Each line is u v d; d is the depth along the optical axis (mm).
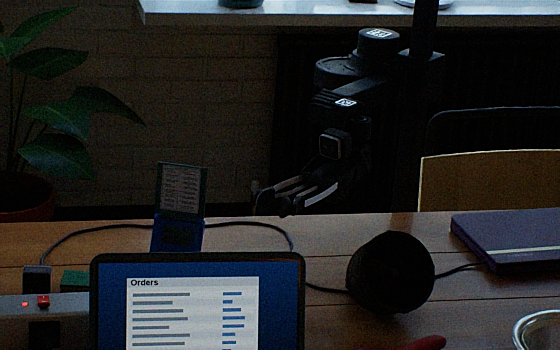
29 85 3986
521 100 4191
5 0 3873
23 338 2056
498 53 4122
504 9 4024
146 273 1926
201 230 2193
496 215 2644
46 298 2082
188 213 2194
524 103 4194
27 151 3436
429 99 2643
